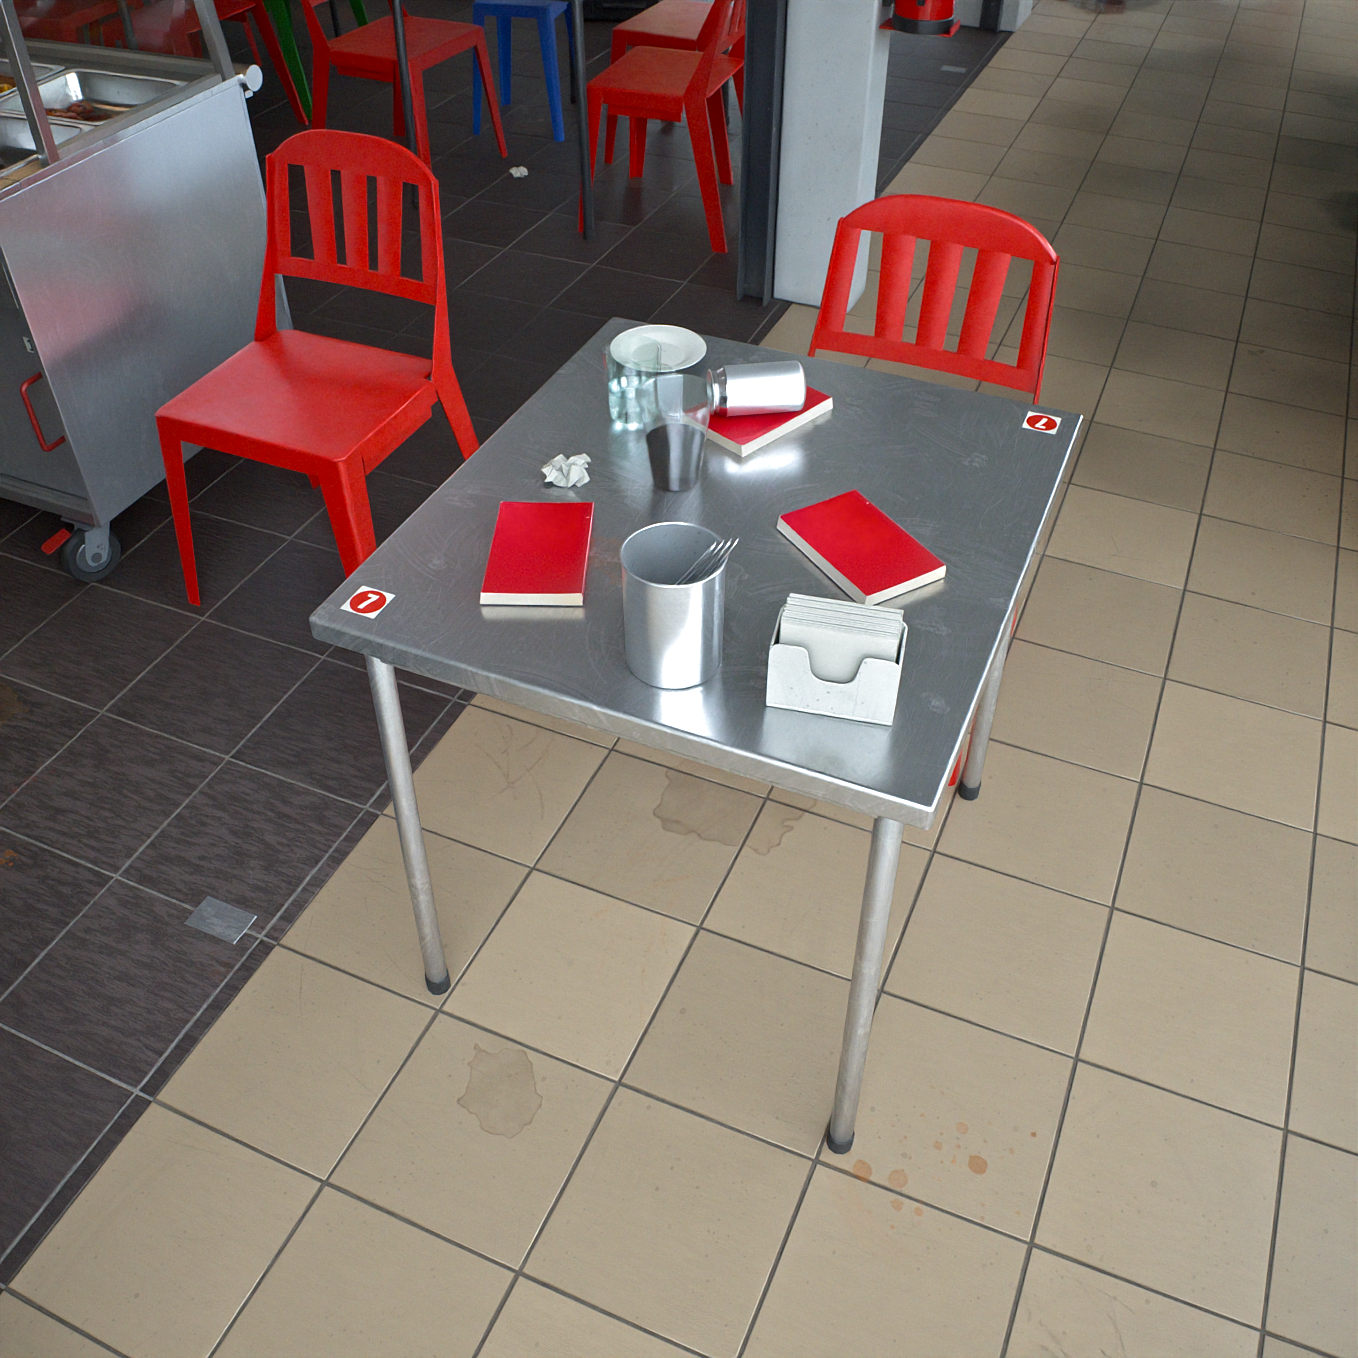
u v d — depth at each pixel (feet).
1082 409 10.440
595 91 12.095
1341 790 7.324
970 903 6.742
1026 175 14.191
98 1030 6.172
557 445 5.494
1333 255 12.714
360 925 6.648
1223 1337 5.093
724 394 5.420
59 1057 6.060
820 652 4.119
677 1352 5.080
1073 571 8.842
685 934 6.604
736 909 6.722
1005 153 14.706
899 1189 5.586
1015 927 6.626
